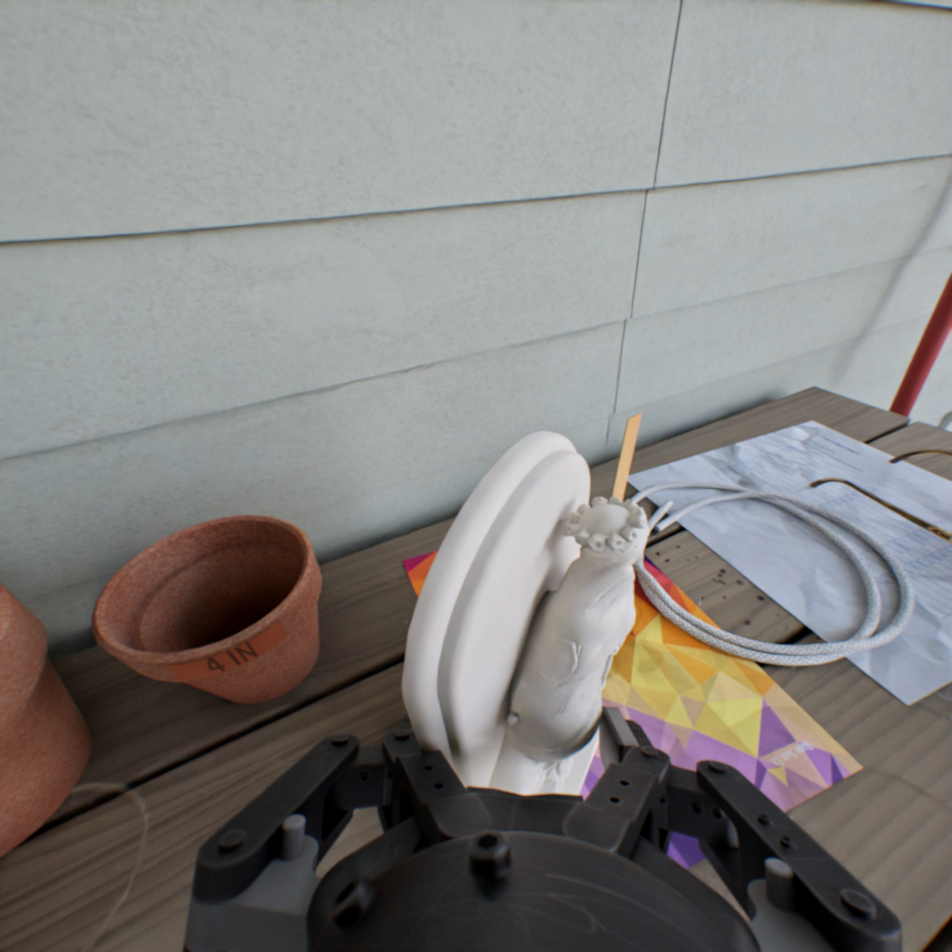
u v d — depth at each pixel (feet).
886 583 1.076
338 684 0.924
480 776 0.585
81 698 0.913
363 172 0.811
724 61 1.023
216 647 0.670
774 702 0.859
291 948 0.302
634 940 0.189
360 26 0.715
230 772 0.794
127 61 0.627
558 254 1.100
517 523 0.384
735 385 1.818
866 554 1.150
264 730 0.849
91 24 0.600
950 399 3.239
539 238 1.055
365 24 0.716
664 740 0.810
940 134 1.501
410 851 0.334
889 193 1.572
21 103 0.606
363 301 0.946
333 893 0.299
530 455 0.421
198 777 0.790
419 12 0.739
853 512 1.278
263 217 0.778
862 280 1.814
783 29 1.051
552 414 1.398
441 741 0.459
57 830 0.741
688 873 0.326
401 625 1.028
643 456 1.538
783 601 1.043
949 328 1.857
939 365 2.759
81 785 0.790
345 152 0.784
